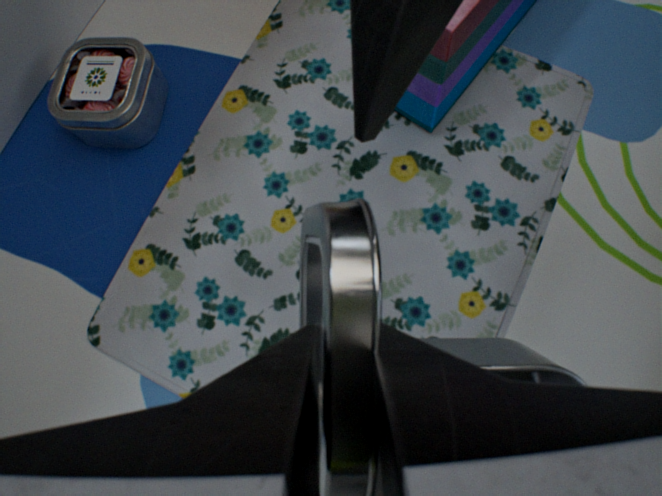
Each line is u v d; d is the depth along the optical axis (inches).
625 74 15.94
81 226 15.88
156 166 16.24
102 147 16.60
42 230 15.96
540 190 15.00
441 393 2.47
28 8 15.39
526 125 15.60
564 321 13.99
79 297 15.24
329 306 3.29
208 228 15.45
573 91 15.81
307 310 5.68
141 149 16.46
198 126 16.52
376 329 3.30
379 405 2.99
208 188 15.81
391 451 2.21
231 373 3.02
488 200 15.04
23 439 2.13
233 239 15.29
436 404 2.33
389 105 4.53
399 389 2.57
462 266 14.56
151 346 14.59
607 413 2.05
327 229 3.45
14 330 15.11
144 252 15.40
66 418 14.26
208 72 17.07
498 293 14.28
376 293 3.29
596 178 15.05
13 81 16.13
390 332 3.77
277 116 16.31
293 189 15.58
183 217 15.61
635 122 15.46
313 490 2.76
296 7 17.45
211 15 17.74
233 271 15.02
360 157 15.71
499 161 15.34
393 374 2.81
